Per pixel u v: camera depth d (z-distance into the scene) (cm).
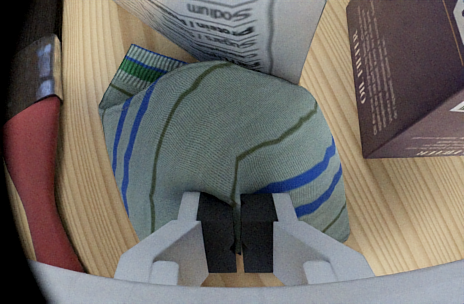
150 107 8.3
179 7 6.0
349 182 14.8
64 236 8.2
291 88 10.7
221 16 6.3
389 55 12.9
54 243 7.6
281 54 9.7
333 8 17.9
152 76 12.6
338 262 6.3
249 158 8.8
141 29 13.3
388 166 15.8
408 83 11.5
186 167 7.6
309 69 16.0
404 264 14.4
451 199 16.5
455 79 9.0
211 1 5.9
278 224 7.5
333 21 17.6
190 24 6.9
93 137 10.8
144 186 8.6
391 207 15.1
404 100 11.7
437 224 15.7
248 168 8.9
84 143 10.5
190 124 7.7
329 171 11.0
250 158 8.8
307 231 7.4
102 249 9.5
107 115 9.2
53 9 9.8
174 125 7.8
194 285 6.6
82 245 9.1
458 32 8.8
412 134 12.3
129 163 8.7
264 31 7.9
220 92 8.3
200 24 6.8
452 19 9.0
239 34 7.3
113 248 9.8
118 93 11.4
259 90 9.3
